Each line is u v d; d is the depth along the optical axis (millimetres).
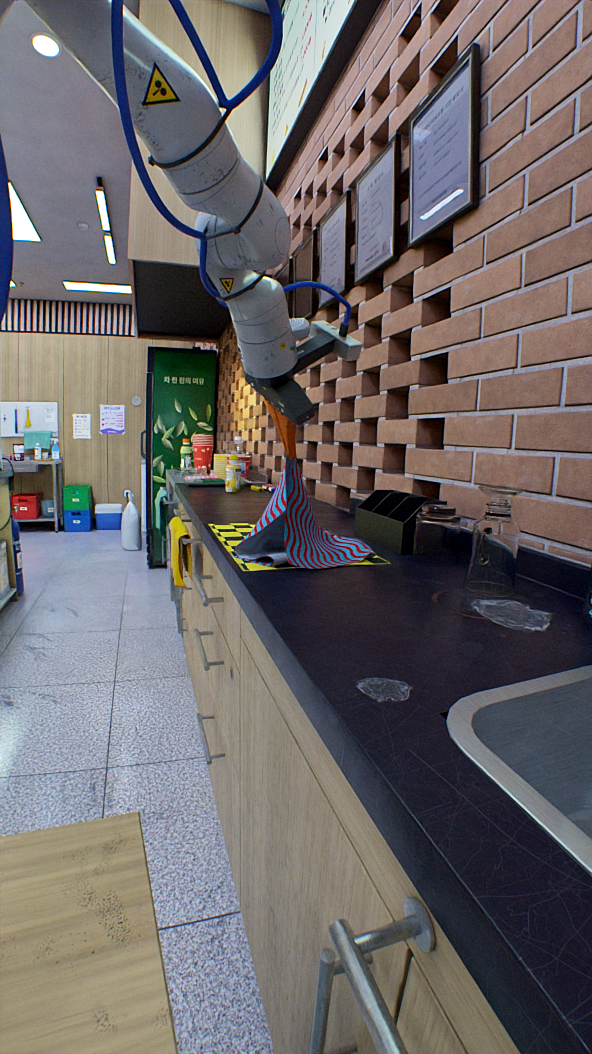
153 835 1166
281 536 819
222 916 942
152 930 282
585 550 601
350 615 521
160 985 246
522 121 640
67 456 5396
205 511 1255
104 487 5606
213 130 318
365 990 200
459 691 353
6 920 276
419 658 413
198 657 1538
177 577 1343
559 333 622
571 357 606
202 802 1309
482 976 164
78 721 1668
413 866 219
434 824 216
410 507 890
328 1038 388
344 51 1184
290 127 1613
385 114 1045
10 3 158
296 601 562
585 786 384
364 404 1250
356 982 205
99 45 252
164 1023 225
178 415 3700
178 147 317
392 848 240
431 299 967
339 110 1311
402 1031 257
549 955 147
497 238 723
